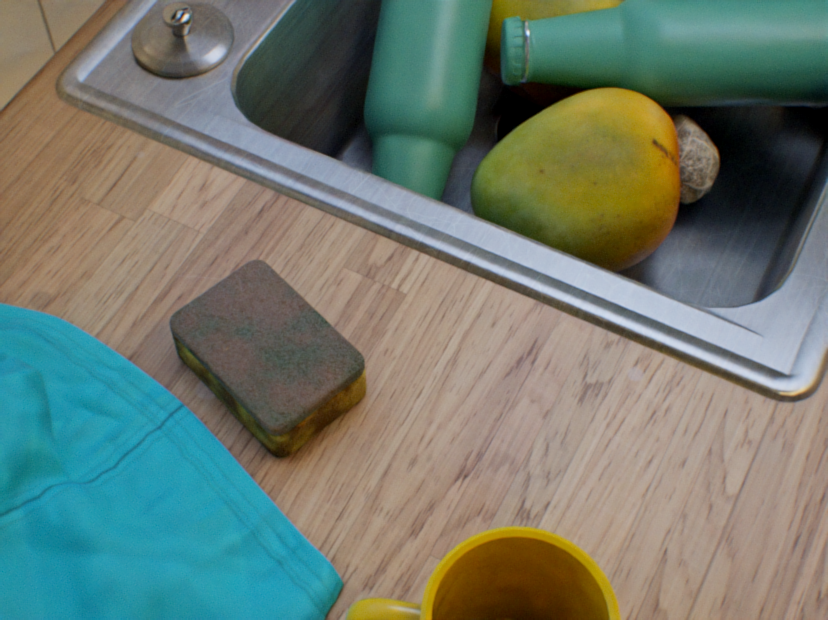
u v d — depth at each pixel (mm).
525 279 723
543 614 590
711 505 647
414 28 906
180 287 725
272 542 633
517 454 663
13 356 681
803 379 685
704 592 620
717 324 707
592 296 717
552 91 977
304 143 949
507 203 876
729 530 639
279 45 863
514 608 596
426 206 756
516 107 1035
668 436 670
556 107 896
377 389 686
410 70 901
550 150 867
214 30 831
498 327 709
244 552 629
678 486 653
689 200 954
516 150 881
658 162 866
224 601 614
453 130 910
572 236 865
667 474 657
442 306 717
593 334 706
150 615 602
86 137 790
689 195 950
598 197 856
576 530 639
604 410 679
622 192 857
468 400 682
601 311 710
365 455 663
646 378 690
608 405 680
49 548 618
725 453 664
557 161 862
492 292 723
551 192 861
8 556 612
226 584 618
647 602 617
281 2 857
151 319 712
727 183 991
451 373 692
